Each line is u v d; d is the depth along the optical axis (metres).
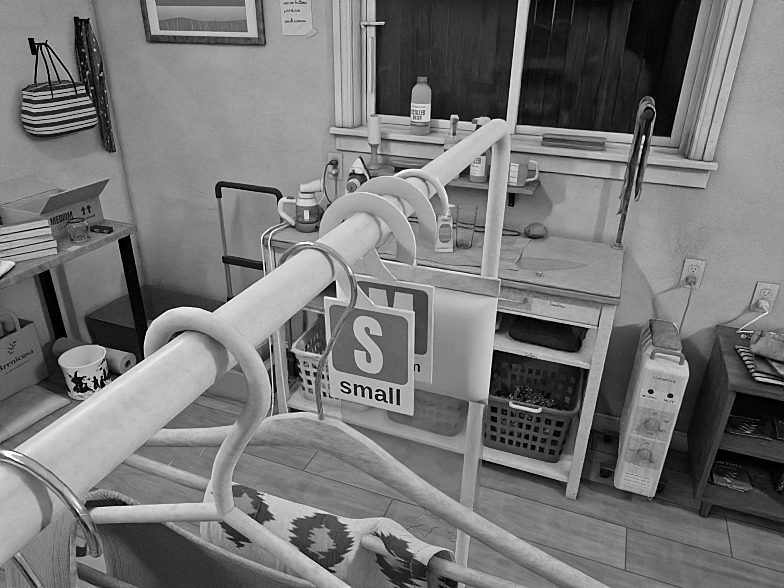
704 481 2.031
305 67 2.406
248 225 2.845
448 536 2.048
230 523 0.281
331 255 0.320
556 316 1.939
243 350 0.232
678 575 1.922
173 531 0.358
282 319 0.280
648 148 1.703
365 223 0.368
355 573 0.405
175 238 3.056
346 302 0.416
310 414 0.381
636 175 2.095
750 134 1.928
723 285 2.151
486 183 2.193
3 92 2.350
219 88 2.595
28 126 2.401
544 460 2.266
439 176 0.492
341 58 2.321
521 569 1.932
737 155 1.966
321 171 2.576
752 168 1.965
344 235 0.346
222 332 0.231
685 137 2.063
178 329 0.241
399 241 0.381
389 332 0.413
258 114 2.576
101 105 2.753
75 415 0.188
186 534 0.351
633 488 2.134
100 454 0.185
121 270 3.098
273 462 2.366
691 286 2.116
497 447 2.318
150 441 0.445
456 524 0.362
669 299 2.244
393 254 2.075
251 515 0.427
